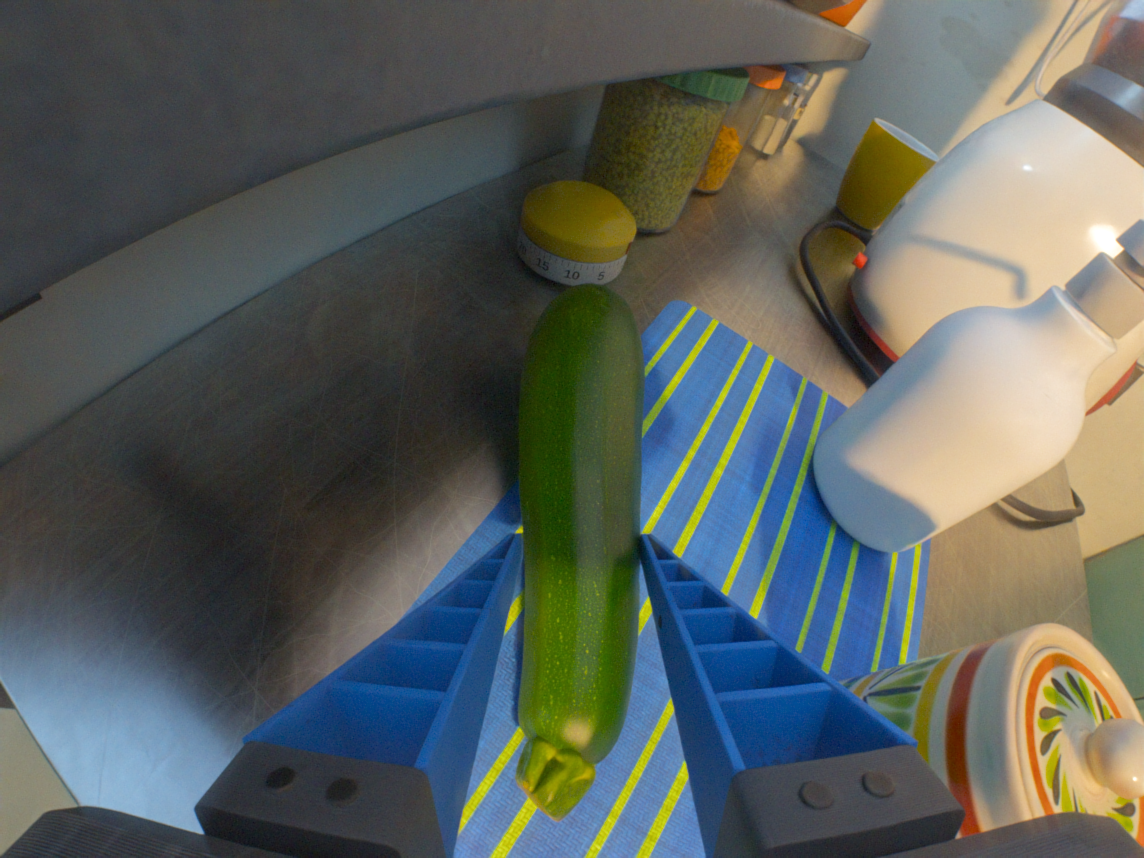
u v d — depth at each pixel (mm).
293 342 209
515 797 129
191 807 103
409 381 213
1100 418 582
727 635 103
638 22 84
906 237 281
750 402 257
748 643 88
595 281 274
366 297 236
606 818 131
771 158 534
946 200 250
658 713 155
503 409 217
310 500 170
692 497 212
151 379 177
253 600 144
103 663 116
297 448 180
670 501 208
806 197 483
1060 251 205
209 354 193
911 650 191
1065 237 201
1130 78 162
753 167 492
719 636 103
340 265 245
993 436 144
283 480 171
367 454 187
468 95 63
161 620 130
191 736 114
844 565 210
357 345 217
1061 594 239
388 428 197
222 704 122
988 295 242
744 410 252
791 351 298
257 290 227
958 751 87
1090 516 673
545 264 265
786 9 153
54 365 147
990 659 97
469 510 185
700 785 68
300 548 159
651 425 230
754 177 472
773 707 71
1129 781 65
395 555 167
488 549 176
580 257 256
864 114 559
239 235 198
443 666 87
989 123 245
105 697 111
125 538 140
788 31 170
